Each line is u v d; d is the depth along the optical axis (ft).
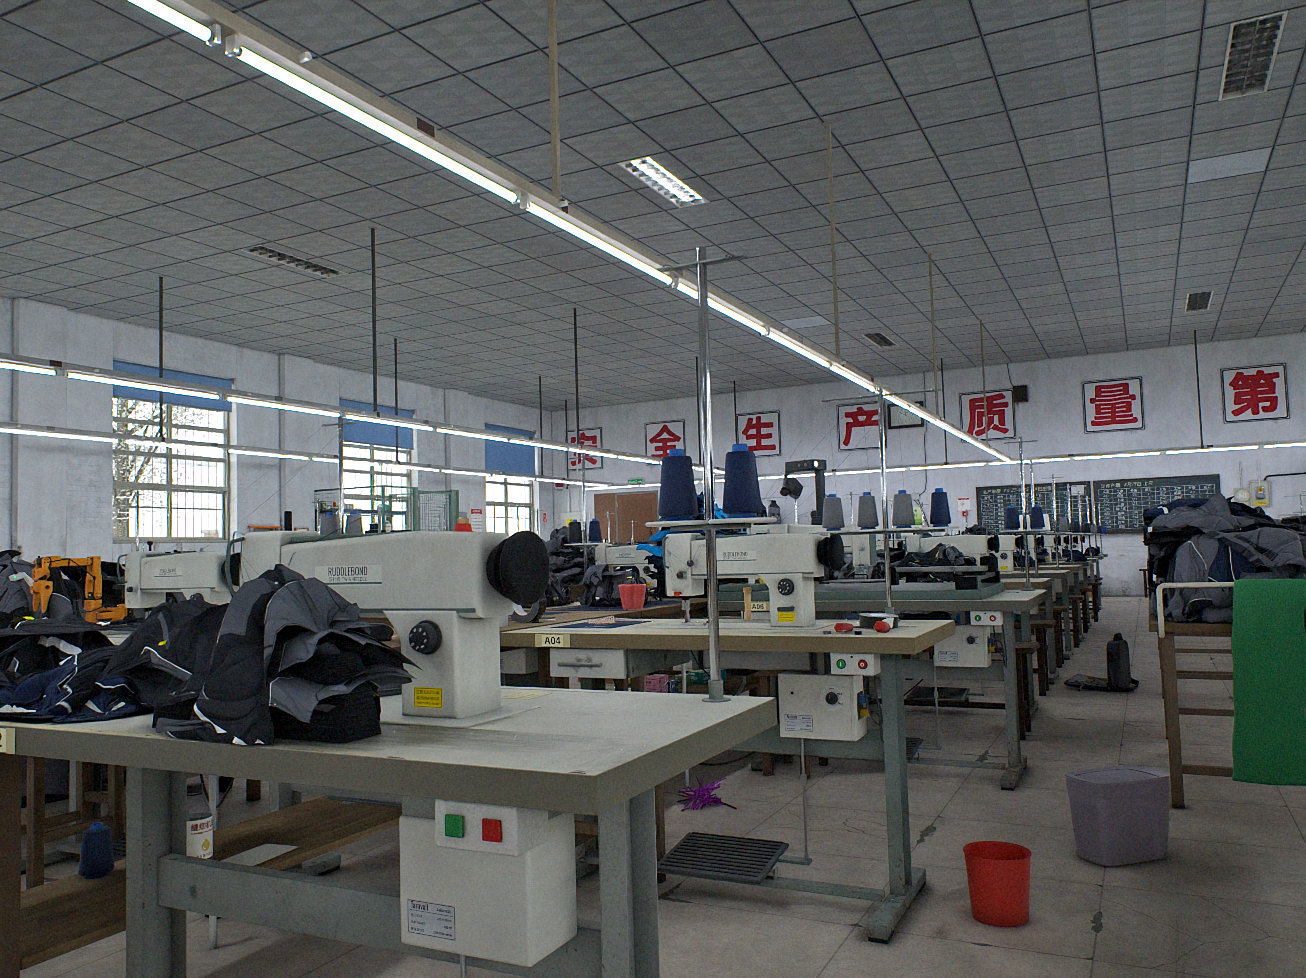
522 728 4.277
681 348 49.901
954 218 31.093
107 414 40.150
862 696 8.759
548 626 10.240
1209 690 20.496
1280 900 8.697
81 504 38.966
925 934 8.177
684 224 30.896
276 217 29.176
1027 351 53.438
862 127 24.103
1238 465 51.402
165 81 20.775
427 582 4.625
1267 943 7.795
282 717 4.186
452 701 4.517
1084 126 24.433
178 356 43.268
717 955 7.880
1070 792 10.030
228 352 45.660
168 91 21.217
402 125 9.655
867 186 28.087
